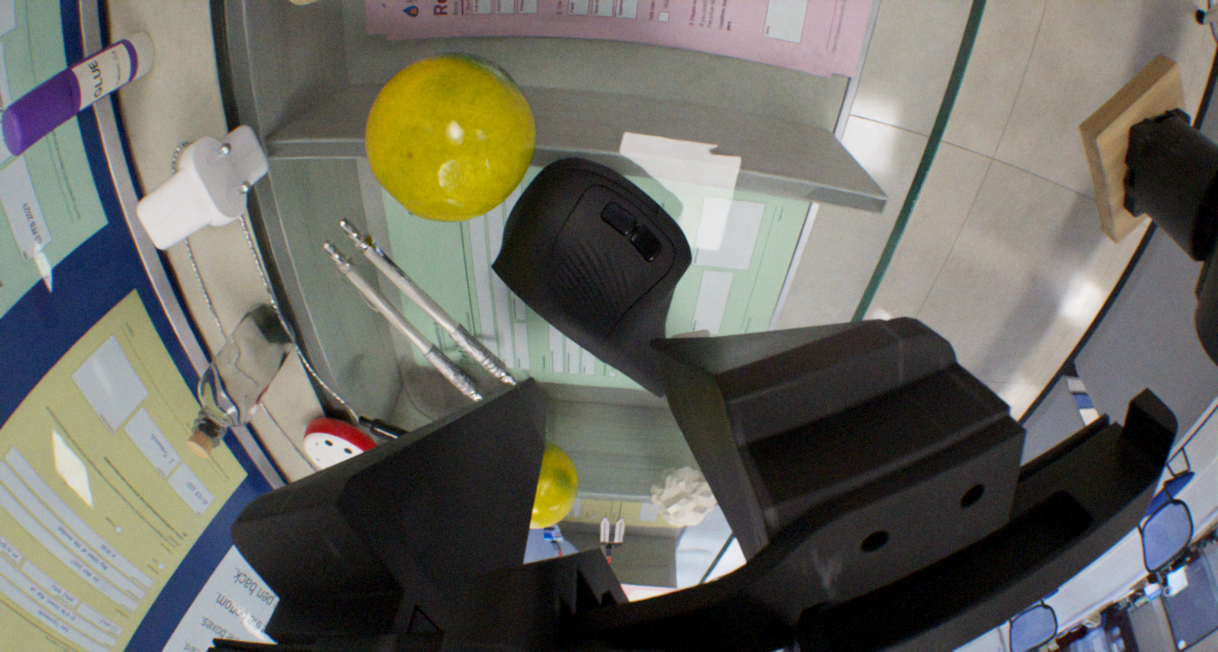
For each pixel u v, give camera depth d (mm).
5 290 107
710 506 341
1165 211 147
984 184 1095
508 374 283
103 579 178
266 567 58
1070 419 928
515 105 156
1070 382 1009
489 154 152
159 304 233
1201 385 515
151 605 223
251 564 58
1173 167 135
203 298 254
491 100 147
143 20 135
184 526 270
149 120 172
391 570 59
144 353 225
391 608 57
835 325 62
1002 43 849
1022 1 770
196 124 179
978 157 1048
